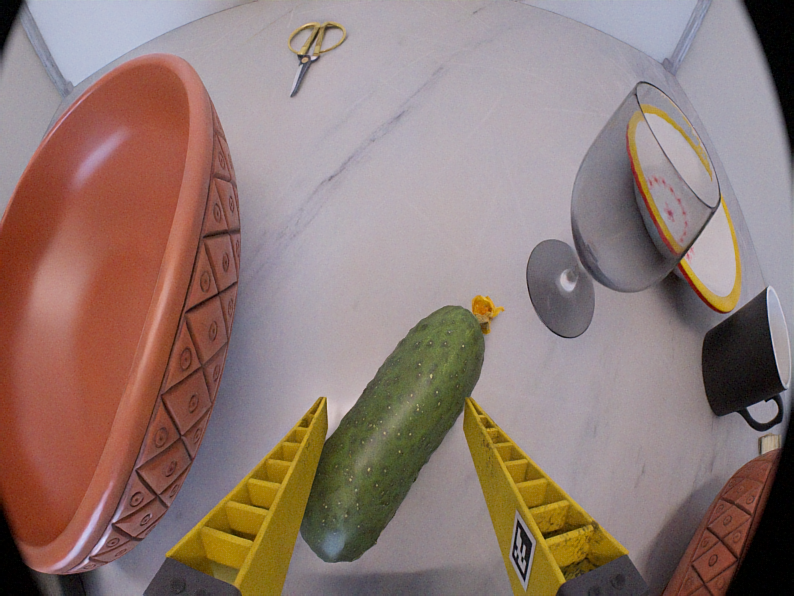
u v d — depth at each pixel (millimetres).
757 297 122
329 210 233
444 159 252
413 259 219
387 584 145
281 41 324
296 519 94
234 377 187
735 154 266
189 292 96
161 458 86
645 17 338
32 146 292
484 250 222
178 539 145
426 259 219
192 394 101
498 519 92
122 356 171
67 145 154
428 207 235
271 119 271
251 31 340
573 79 316
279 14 354
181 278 92
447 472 170
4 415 86
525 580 63
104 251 197
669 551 130
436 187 242
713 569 59
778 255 182
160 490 89
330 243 223
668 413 173
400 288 211
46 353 145
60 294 167
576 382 187
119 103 169
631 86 334
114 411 156
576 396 184
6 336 109
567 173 254
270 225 228
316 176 244
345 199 236
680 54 347
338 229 227
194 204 101
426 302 208
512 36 340
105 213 197
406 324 202
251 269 215
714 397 161
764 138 186
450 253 221
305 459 111
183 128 186
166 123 189
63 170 160
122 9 305
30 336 135
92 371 164
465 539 155
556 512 72
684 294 211
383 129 264
